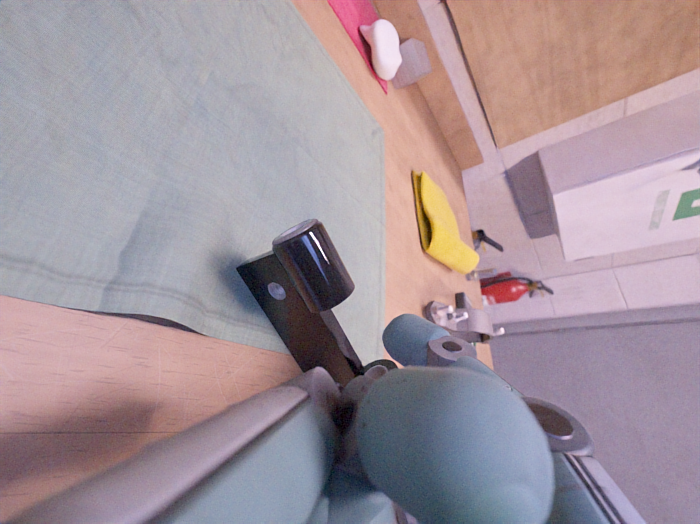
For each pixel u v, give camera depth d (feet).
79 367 0.332
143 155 0.440
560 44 1.777
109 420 0.342
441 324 1.145
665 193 2.194
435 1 1.674
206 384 0.440
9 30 0.349
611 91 2.003
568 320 4.270
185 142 0.500
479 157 2.552
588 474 0.228
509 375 4.482
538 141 2.452
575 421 0.282
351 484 0.203
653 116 2.095
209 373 0.447
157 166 0.453
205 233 0.456
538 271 4.511
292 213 0.680
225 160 0.556
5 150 0.323
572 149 2.347
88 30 0.419
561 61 1.859
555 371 4.169
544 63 1.876
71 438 0.315
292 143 0.741
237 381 0.480
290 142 0.735
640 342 3.770
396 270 1.071
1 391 0.284
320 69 0.952
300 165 0.746
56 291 0.329
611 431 3.614
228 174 0.550
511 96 2.078
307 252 0.389
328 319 0.500
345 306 0.762
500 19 1.687
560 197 2.308
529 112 2.176
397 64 1.364
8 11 0.353
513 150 2.549
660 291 3.844
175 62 0.521
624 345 3.848
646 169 2.009
